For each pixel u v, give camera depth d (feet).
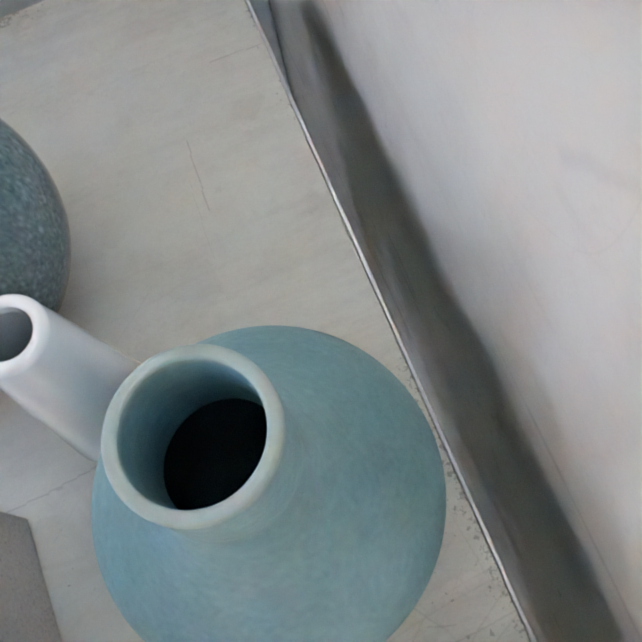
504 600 1.468
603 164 0.830
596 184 0.865
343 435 1.112
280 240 1.769
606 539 1.382
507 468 2.030
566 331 1.156
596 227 0.910
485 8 0.978
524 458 1.782
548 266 1.122
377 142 2.025
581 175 0.894
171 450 1.495
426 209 1.765
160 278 1.770
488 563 1.493
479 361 1.848
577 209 0.943
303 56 2.747
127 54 1.991
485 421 2.074
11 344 1.346
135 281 1.774
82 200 1.861
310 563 1.061
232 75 1.934
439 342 2.299
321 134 3.116
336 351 1.262
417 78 1.412
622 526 1.261
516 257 1.253
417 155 1.646
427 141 1.518
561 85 0.854
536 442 1.609
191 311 1.734
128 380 0.886
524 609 2.749
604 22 0.718
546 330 1.249
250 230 1.786
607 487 1.258
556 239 1.050
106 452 0.860
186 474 1.541
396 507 1.140
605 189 0.849
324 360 1.226
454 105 1.259
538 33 0.860
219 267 1.763
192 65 1.958
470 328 1.803
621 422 1.080
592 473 1.308
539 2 0.828
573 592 1.830
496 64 1.015
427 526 1.179
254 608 1.075
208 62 1.955
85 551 1.583
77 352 1.295
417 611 1.478
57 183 1.884
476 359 1.873
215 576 1.050
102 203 1.852
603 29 0.724
